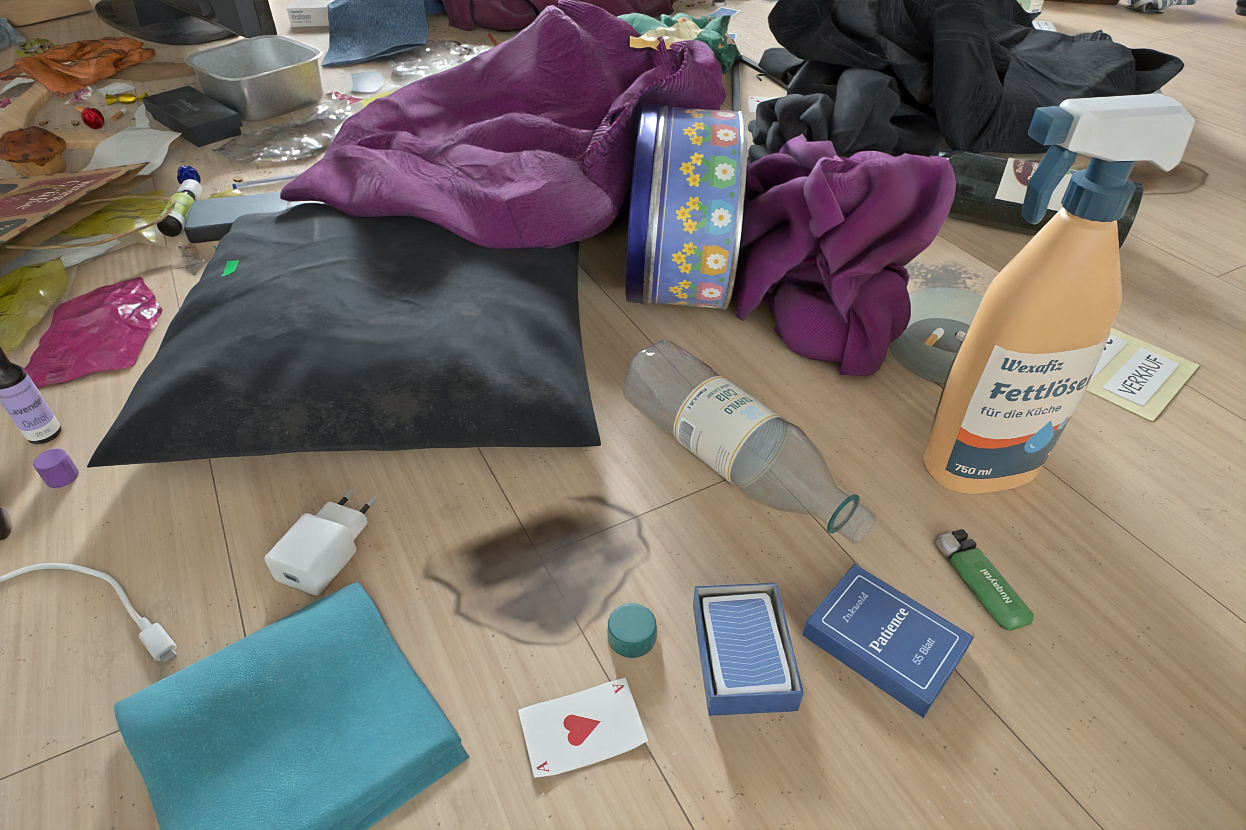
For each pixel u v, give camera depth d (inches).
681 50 29.63
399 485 23.82
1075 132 16.68
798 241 26.82
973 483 23.17
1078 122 16.54
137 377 27.62
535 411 23.50
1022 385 20.58
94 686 18.95
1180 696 18.78
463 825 16.61
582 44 42.31
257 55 47.51
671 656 19.56
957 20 37.34
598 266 33.07
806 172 29.97
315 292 25.54
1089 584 21.16
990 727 18.21
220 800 16.70
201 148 41.77
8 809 16.85
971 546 21.64
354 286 26.49
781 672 18.52
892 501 23.36
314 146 41.97
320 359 23.63
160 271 32.75
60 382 27.27
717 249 26.21
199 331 24.72
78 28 57.08
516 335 25.15
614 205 28.41
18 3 56.31
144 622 19.98
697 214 25.96
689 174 26.12
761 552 21.95
